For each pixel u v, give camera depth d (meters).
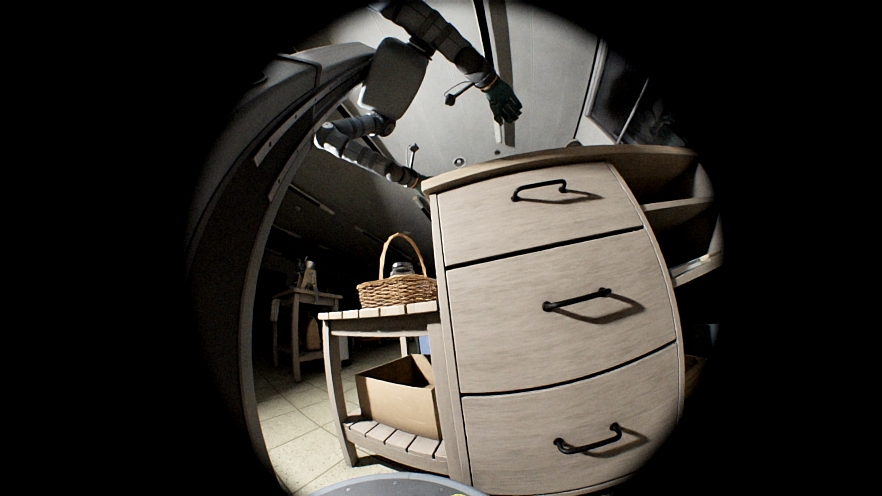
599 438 0.140
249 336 0.080
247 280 0.083
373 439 0.295
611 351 0.185
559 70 0.710
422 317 0.346
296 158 0.136
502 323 0.265
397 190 2.278
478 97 1.094
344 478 0.219
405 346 0.842
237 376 0.052
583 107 1.013
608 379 0.173
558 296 0.245
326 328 0.430
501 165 0.326
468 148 1.721
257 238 0.095
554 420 0.185
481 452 0.202
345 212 2.477
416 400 0.351
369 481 0.142
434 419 0.320
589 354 0.200
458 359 0.271
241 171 0.052
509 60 0.719
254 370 0.819
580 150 0.271
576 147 0.276
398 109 0.333
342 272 5.062
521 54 0.650
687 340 0.183
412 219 3.102
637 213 0.214
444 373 0.290
